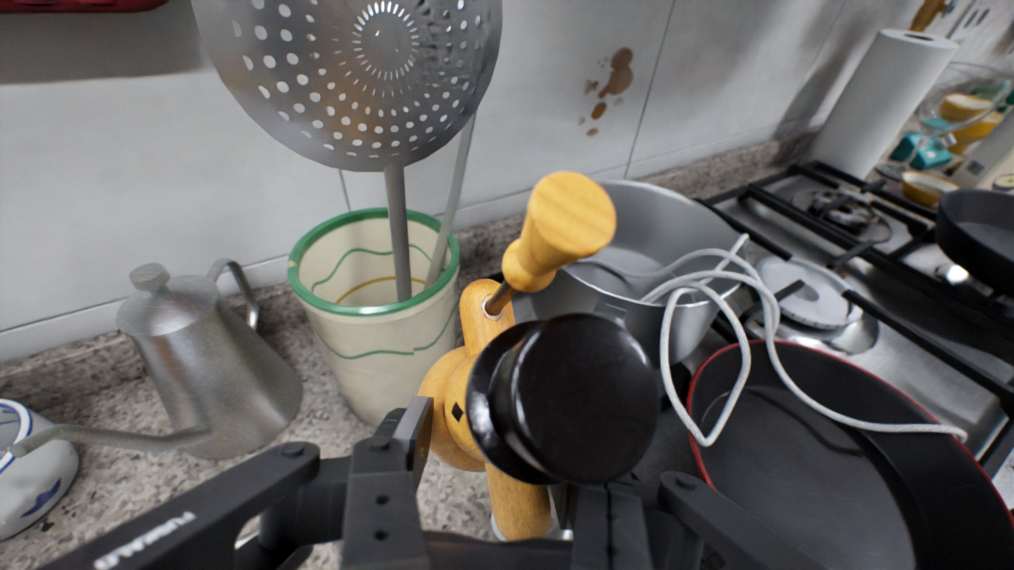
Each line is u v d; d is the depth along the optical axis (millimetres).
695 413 313
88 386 361
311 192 377
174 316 265
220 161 323
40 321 326
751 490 292
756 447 316
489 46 168
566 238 70
